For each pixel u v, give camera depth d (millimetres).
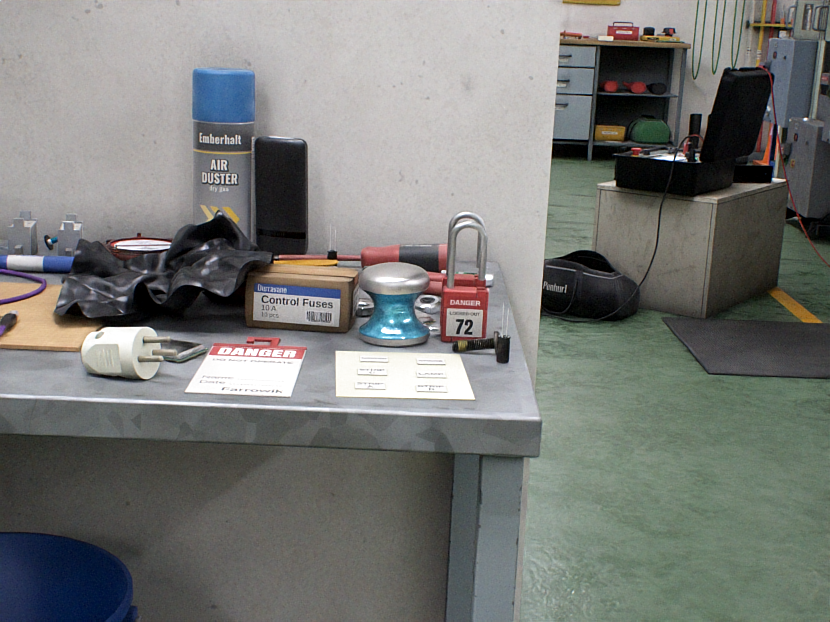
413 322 1050
